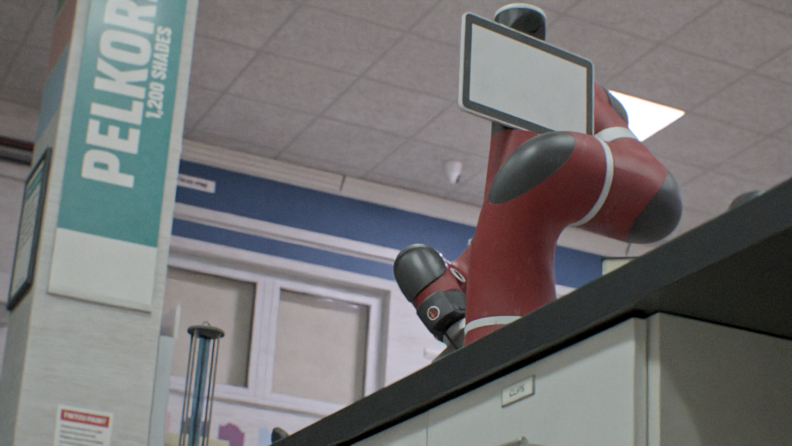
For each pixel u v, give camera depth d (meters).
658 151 9.171
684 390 1.596
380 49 8.136
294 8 7.760
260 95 8.744
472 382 1.920
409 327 9.729
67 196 5.722
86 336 5.600
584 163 2.148
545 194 2.137
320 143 9.336
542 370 1.779
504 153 2.236
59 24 6.313
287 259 9.494
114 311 5.678
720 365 1.627
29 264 5.647
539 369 1.786
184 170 9.366
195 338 3.348
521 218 2.135
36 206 5.799
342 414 2.262
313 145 9.370
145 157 5.911
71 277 5.632
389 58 8.229
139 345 5.681
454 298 2.558
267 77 8.522
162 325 5.955
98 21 5.999
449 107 8.758
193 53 8.289
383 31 7.945
